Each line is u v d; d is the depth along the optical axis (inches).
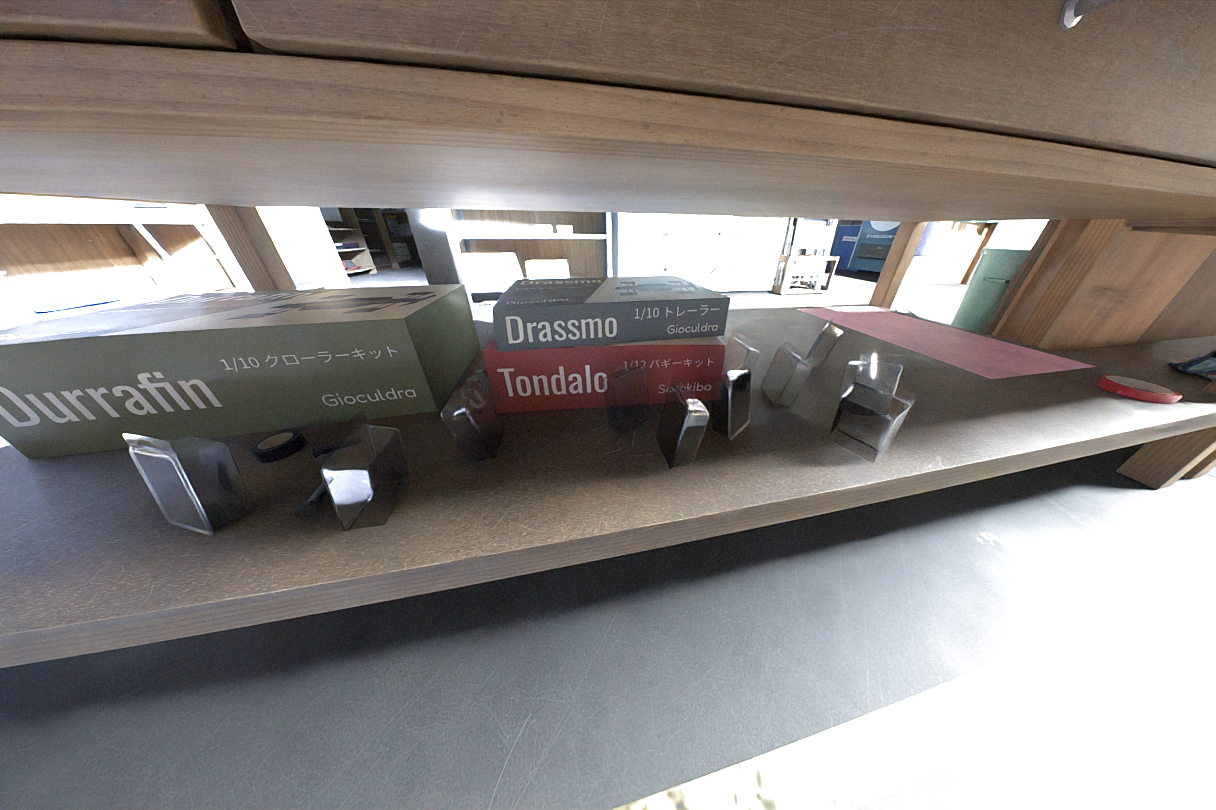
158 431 14.85
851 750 11.90
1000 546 20.00
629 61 4.82
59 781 10.56
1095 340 42.64
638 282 22.71
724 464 14.51
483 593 17.15
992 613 16.37
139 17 3.59
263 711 12.58
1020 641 15.18
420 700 13.09
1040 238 32.81
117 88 3.95
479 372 23.56
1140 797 10.64
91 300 54.05
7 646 8.18
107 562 9.65
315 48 4.17
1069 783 11.01
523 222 90.00
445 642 15.03
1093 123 7.04
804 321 38.67
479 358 26.14
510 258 81.10
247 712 12.53
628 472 13.96
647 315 17.10
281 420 16.23
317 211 80.70
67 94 3.87
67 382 12.94
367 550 10.34
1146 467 24.92
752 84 5.31
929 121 6.58
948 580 18.00
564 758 11.69
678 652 14.83
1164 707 12.81
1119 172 8.18
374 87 4.51
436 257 36.11
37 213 47.92
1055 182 8.27
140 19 3.59
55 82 3.80
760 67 5.21
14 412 12.91
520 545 10.63
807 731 12.40
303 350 14.94
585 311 16.12
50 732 11.64
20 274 56.01
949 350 29.46
